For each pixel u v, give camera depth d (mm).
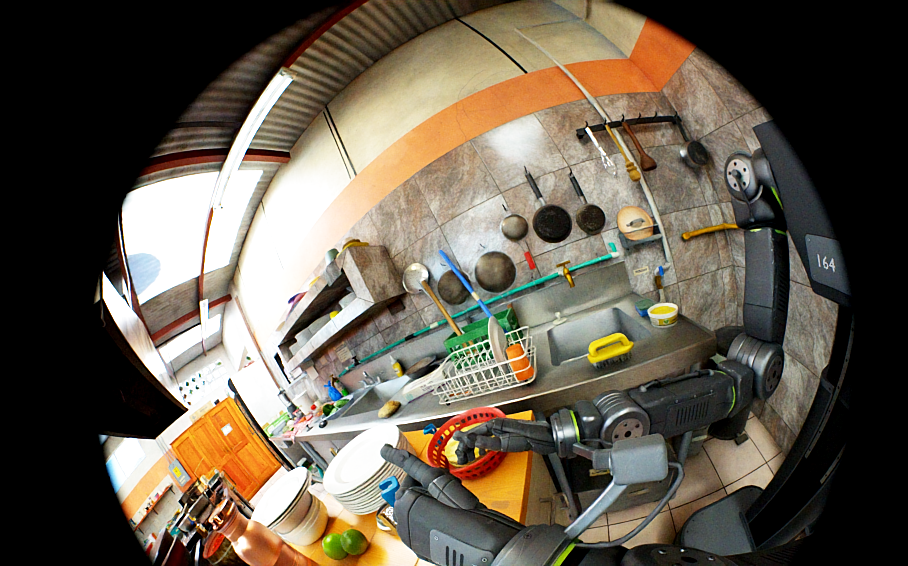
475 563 82
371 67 483
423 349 1325
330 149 879
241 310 1912
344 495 342
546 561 64
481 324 1062
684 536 356
